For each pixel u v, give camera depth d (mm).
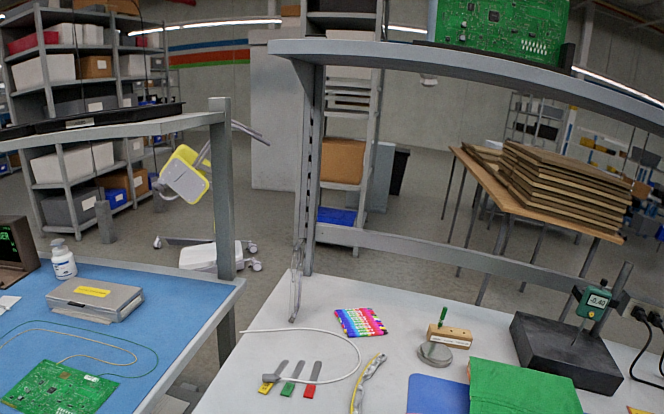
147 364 678
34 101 3127
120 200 4157
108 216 3391
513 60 369
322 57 483
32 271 1020
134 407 594
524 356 639
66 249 935
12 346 731
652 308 590
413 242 790
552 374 575
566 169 1443
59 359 694
